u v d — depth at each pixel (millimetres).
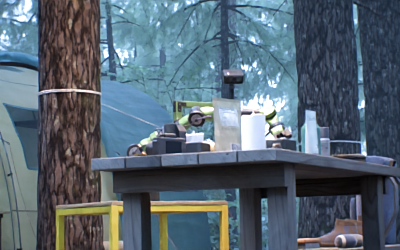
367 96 11209
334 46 9179
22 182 7501
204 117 4385
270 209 3205
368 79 11205
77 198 5472
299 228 9186
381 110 11030
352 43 9290
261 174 3181
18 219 7254
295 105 32590
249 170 3201
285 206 3184
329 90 9137
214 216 13027
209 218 12796
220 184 3241
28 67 9103
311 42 9237
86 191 5510
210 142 3618
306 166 3368
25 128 7853
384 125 10999
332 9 9232
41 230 5518
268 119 4389
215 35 14609
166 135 3382
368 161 5295
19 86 8334
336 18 9234
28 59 8978
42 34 5627
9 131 7615
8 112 7758
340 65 9175
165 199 9275
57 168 5486
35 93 8403
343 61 9190
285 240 3174
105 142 8553
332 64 9161
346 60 9207
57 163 5492
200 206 4332
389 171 4064
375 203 4006
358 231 4948
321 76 9157
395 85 10997
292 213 3207
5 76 8316
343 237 4597
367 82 11211
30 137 7847
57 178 5477
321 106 9144
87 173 5524
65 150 5492
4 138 7491
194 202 4318
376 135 11036
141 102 9940
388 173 4050
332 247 4897
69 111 5516
